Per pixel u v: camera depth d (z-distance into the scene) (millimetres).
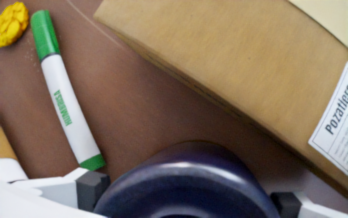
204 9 79
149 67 153
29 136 165
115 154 154
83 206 81
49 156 162
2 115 172
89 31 160
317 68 73
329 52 72
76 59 161
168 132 150
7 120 170
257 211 64
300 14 74
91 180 84
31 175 165
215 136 146
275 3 75
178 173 67
